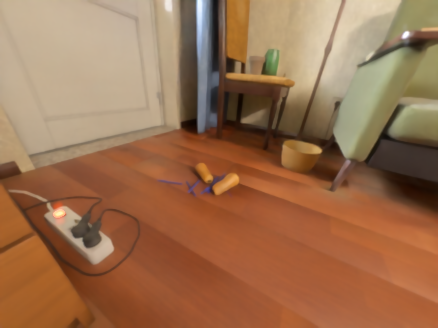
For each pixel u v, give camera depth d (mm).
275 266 439
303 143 1032
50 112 855
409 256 506
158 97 1404
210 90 1257
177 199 641
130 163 857
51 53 797
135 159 902
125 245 453
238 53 1195
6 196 152
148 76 1267
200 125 1255
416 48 502
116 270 394
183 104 1469
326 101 1310
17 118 754
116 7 961
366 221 628
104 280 373
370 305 378
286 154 938
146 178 749
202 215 578
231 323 327
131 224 517
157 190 679
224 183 679
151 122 1418
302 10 1168
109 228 496
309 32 1196
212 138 1345
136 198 625
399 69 529
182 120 1520
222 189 670
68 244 441
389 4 982
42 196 589
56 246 433
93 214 538
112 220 524
